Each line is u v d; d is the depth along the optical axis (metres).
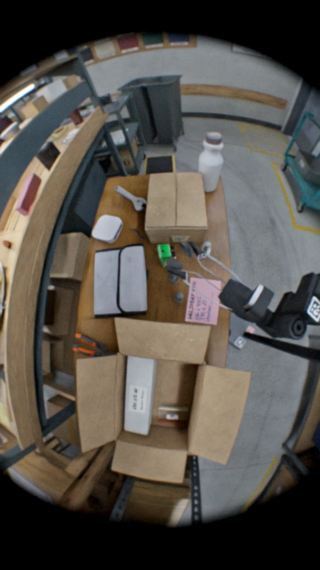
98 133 0.681
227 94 1.231
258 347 1.060
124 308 0.490
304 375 0.915
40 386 0.447
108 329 0.515
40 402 0.424
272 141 1.476
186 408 0.415
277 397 0.924
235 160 1.454
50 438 0.824
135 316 0.512
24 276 0.397
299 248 1.156
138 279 0.503
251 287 1.167
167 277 0.523
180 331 0.325
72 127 0.644
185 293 0.504
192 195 0.453
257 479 0.664
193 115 1.738
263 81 0.829
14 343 0.345
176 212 0.447
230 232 1.284
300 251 1.149
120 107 0.718
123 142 1.070
